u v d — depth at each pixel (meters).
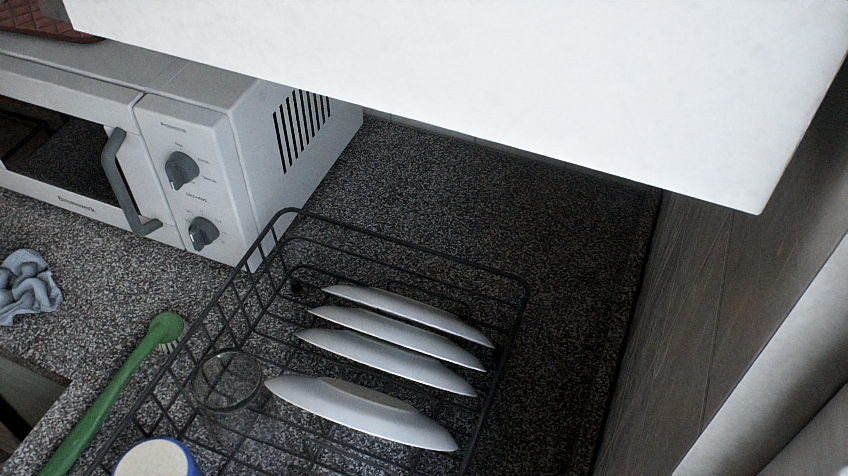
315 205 0.993
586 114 0.225
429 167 1.051
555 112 0.229
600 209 0.995
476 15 0.215
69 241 0.940
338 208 0.989
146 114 0.727
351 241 0.947
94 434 0.736
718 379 0.278
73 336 0.835
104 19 0.285
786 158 0.206
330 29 0.242
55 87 0.755
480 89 0.235
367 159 1.061
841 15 0.171
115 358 0.815
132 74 0.765
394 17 0.227
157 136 0.748
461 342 0.765
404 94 0.250
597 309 0.874
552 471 0.729
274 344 0.833
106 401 0.746
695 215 0.523
